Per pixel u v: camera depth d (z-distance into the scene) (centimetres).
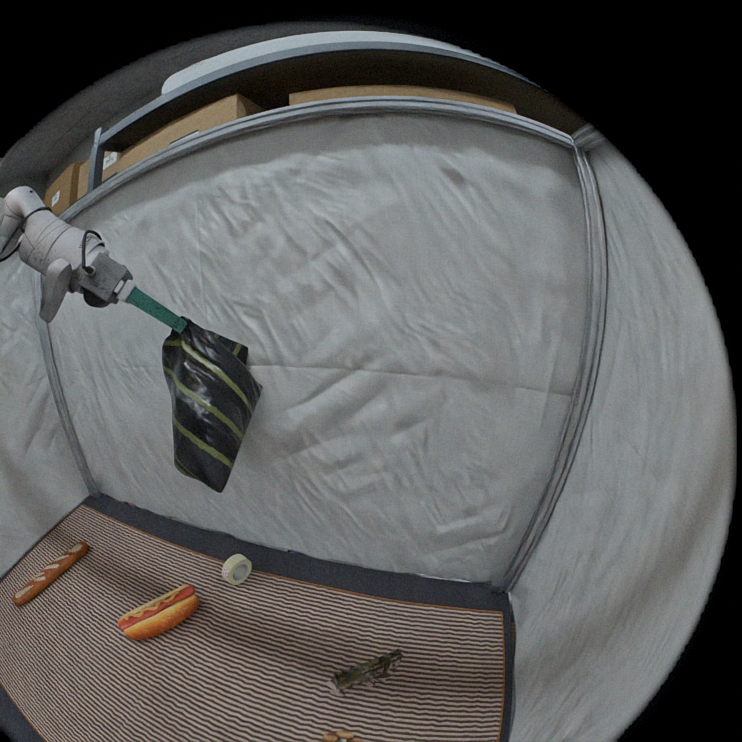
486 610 44.2
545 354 30.3
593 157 11.8
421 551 50.9
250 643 42.7
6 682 22.7
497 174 22.0
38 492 59.6
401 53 21.6
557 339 28.9
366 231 30.9
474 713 28.7
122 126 41.0
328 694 34.9
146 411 55.4
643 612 12.2
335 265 34.1
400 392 38.9
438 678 35.2
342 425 44.2
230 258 36.9
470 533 46.0
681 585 8.1
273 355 42.5
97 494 75.6
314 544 57.0
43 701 24.1
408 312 34.0
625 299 18.7
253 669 38.7
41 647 34.0
